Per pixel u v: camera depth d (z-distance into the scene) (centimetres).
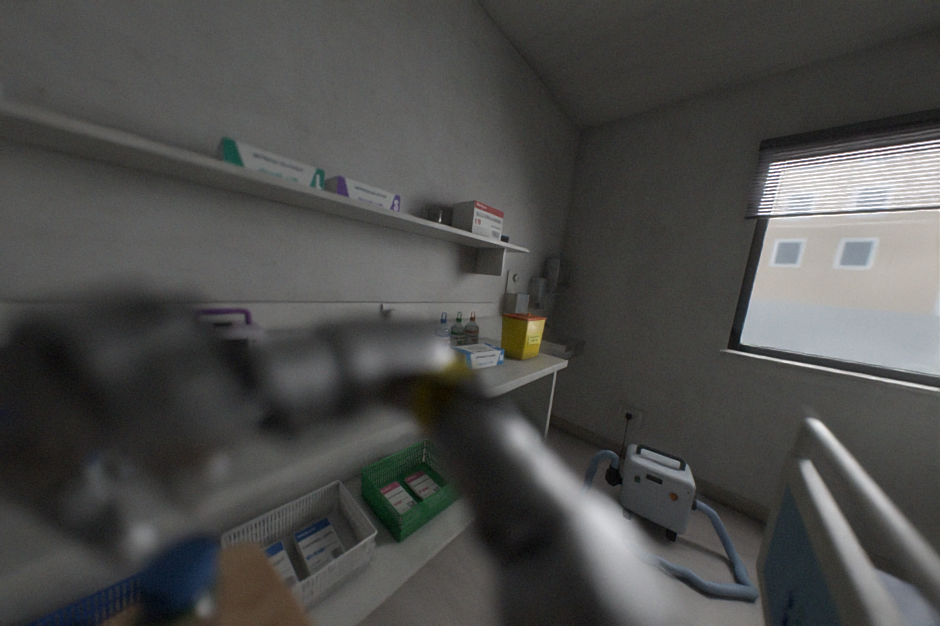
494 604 15.4
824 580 47.3
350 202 81.6
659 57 154.4
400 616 102.6
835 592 43.9
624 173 210.6
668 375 194.6
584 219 231.6
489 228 137.7
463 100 137.0
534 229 205.6
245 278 86.0
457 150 139.5
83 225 63.0
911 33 128.1
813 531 54.6
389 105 110.2
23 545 33.5
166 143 70.0
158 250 71.9
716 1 122.8
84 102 60.6
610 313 219.5
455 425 18.6
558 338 230.0
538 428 154.6
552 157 207.5
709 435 180.4
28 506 16.4
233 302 81.4
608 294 220.2
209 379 12.4
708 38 140.4
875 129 133.7
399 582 85.2
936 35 124.6
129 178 66.7
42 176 58.4
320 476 114.7
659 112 194.9
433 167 130.5
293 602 34.2
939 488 126.4
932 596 29.2
